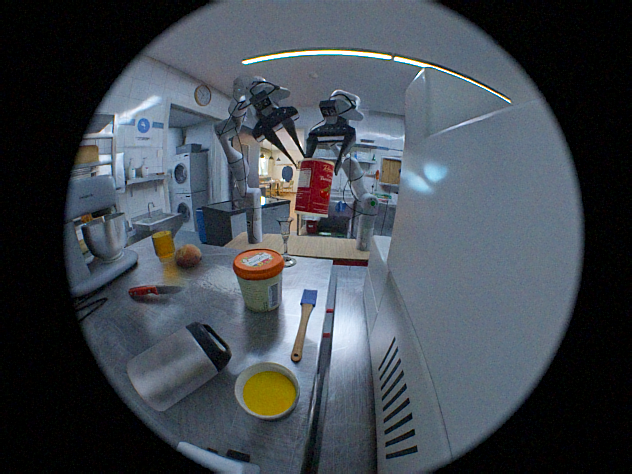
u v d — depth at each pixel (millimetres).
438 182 141
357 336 371
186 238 2921
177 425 97
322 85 1914
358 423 181
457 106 140
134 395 99
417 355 135
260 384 188
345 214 2729
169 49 624
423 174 174
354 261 945
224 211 1477
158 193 1309
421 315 149
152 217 1216
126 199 935
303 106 2752
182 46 668
